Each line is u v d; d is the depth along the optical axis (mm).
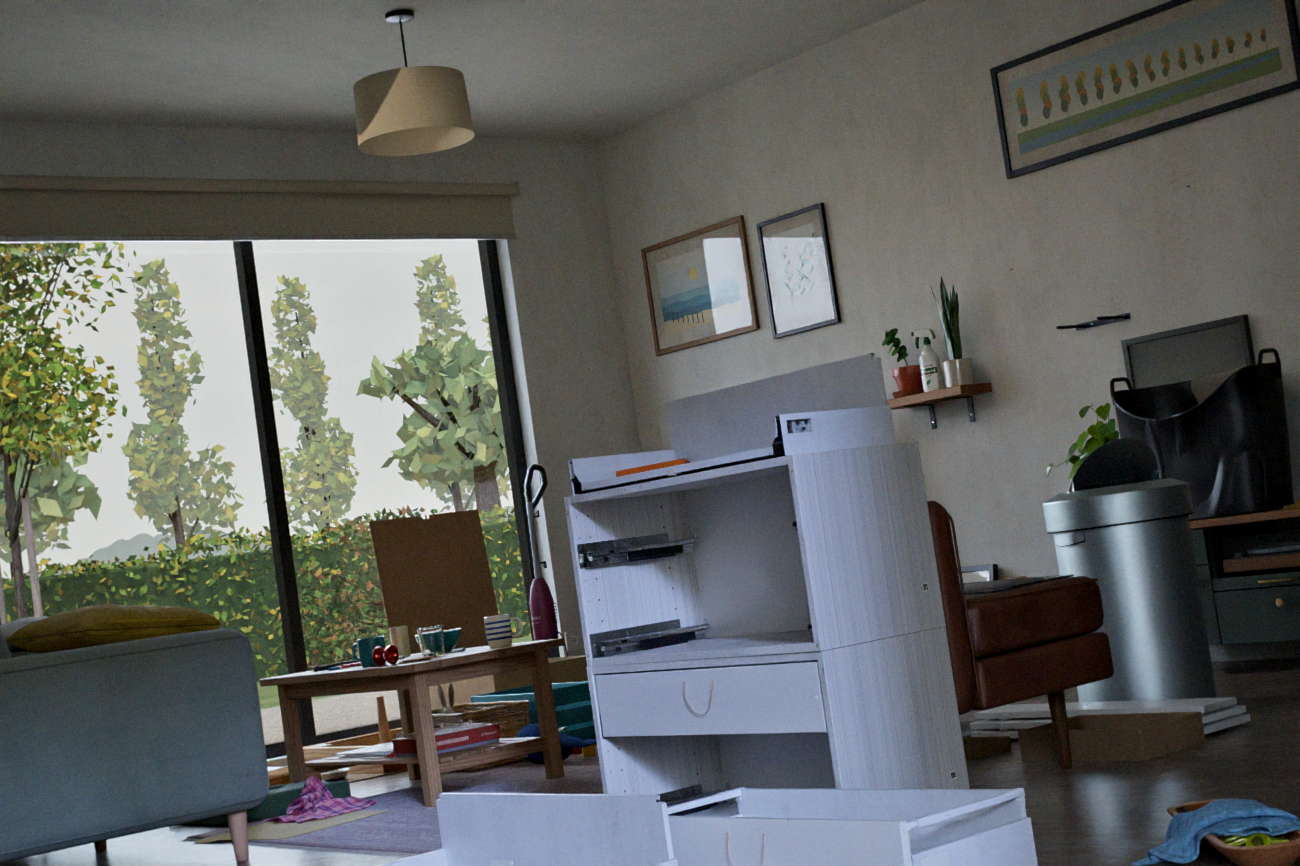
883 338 7611
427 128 6699
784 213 8002
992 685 4147
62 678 4599
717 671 4068
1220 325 6369
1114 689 5219
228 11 6240
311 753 7030
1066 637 4359
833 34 7619
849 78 7654
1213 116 6367
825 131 7780
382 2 6375
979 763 4786
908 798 3561
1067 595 4346
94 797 4606
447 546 8081
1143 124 6569
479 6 6573
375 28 6659
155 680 4744
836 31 7579
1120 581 5205
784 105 7956
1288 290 6197
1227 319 6346
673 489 4427
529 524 8127
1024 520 7118
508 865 3825
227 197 7680
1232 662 6402
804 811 3769
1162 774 4191
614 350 8844
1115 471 5380
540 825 3742
